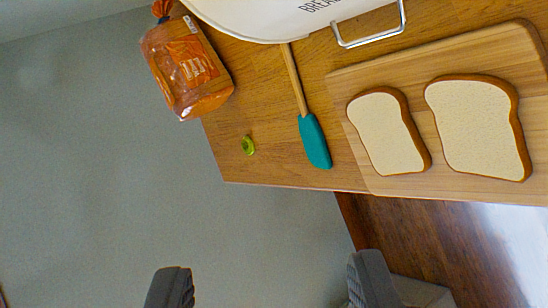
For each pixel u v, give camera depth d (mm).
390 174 617
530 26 449
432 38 548
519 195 495
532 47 442
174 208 1859
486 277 1831
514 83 465
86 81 1793
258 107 892
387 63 586
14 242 1543
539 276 1649
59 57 1761
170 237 1823
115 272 1686
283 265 2059
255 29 620
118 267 1696
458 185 553
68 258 1617
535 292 1679
